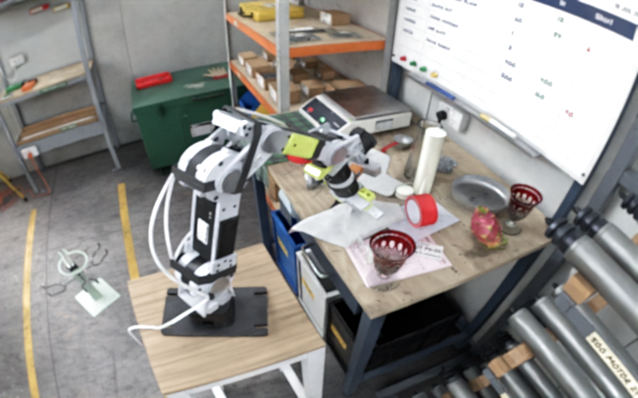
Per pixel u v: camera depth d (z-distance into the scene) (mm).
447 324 1409
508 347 996
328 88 1622
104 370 1462
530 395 862
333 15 1503
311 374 843
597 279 432
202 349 696
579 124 806
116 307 1737
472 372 1233
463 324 1562
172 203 2334
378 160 1210
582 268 453
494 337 1418
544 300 749
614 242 469
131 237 2101
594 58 682
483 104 1089
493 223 916
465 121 1248
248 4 1703
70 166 2621
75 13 1607
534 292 1142
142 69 2444
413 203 1007
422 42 1213
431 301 1514
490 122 1054
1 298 1661
